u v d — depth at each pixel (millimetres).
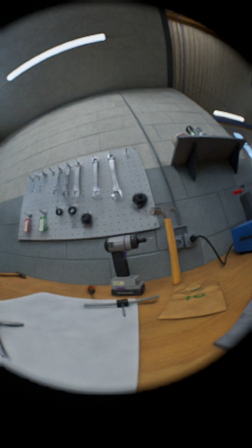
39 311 185
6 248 734
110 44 743
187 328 81
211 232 488
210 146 532
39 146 1185
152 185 693
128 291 330
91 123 1127
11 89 1081
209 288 178
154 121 951
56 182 788
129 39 636
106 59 996
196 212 561
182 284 292
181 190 636
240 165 566
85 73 1204
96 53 888
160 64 982
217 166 629
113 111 1162
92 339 104
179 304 170
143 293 324
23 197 904
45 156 1059
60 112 1523
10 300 193
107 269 555
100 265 571
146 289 359
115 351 71
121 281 359
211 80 2272
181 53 1609
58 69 1052
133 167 752
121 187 712
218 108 3511
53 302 262
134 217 621
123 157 804
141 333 111
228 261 282
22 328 93
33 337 79
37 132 1396
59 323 148
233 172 570
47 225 715
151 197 645
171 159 687
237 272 159
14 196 945
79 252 623
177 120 909
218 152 568
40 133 1346
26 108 1541
